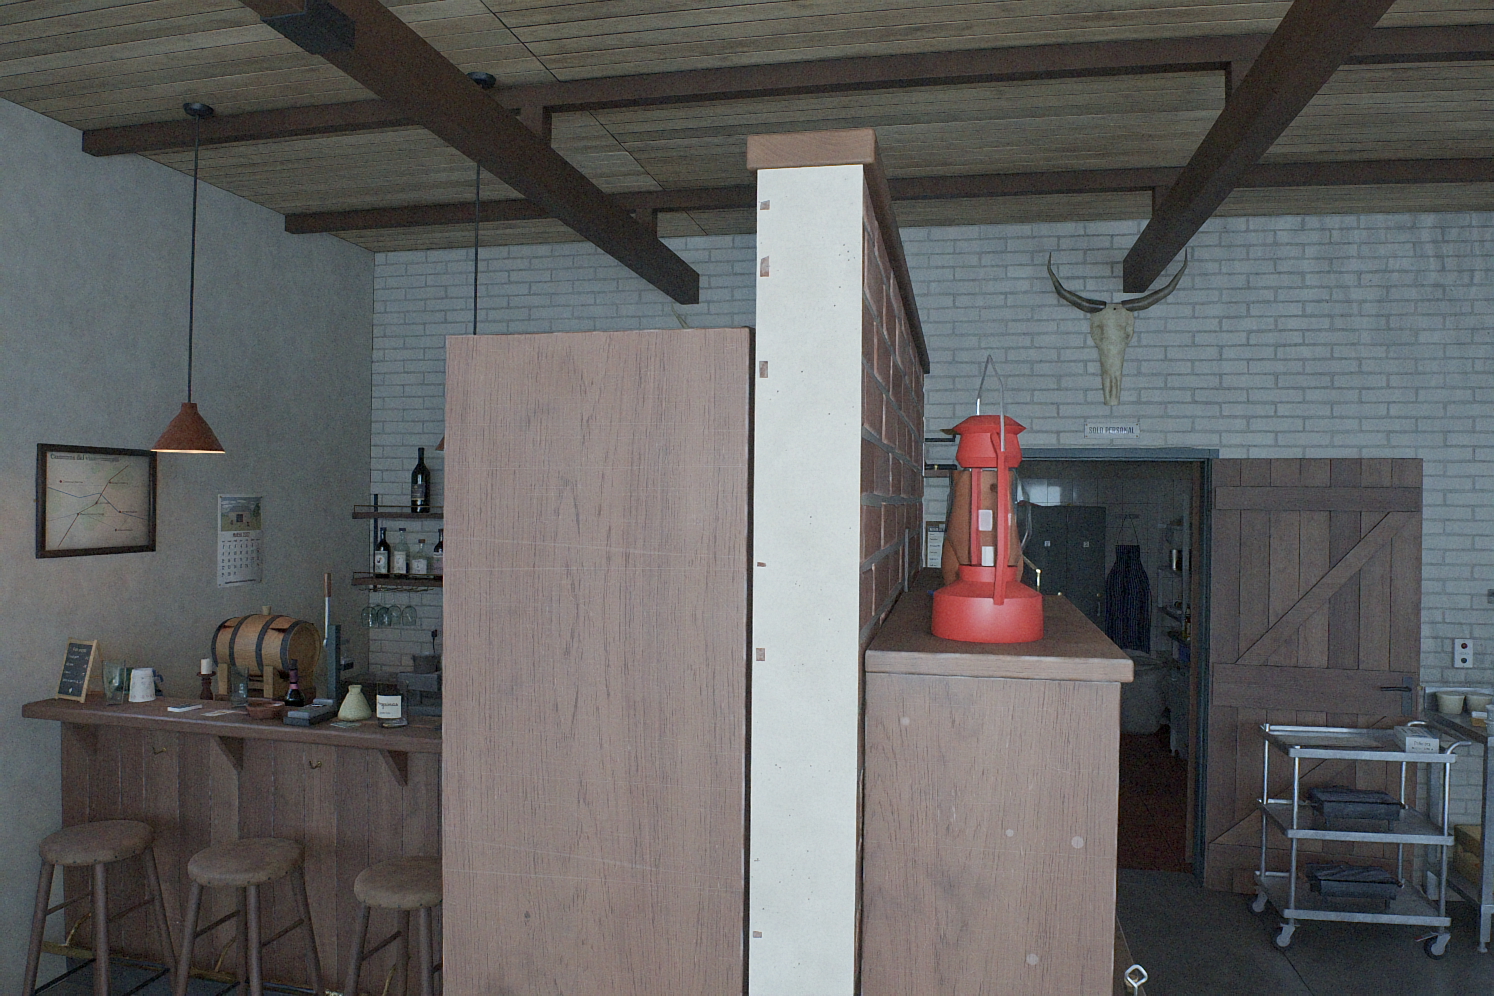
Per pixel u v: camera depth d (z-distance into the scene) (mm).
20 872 3418
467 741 1013
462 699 1014
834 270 939
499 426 1008
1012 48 2963
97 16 2757
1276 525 4553
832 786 935
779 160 947
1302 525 4516
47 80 3187
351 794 3321
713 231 5124
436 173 4208
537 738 997
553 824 993
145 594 4006
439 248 5506
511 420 1005
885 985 965
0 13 2717
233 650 3676
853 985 971
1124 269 4725
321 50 2207
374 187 4398
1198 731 4831
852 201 936
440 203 4649
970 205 4608
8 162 3355
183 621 4213
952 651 957
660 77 3185
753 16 2804
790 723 943
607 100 3223
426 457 5522
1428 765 4453
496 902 1005
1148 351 4756
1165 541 8213
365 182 4327
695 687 964
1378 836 3888
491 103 2882
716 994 958
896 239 1230
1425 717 4492
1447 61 2773
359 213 4740
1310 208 4519
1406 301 4522
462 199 4583
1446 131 3516
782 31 2896
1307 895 4144
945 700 956
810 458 942
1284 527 4542
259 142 3815
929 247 4970
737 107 3478
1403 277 4525
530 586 1000
